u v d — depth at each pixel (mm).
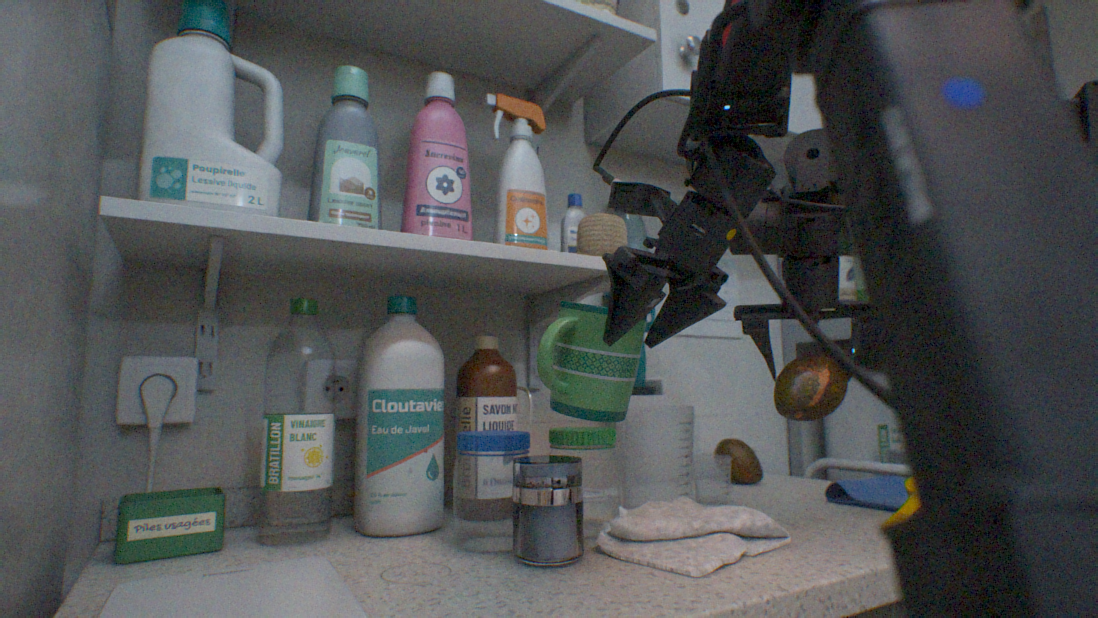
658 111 1052
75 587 556
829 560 616
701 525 666
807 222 650
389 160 981
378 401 753
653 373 1201
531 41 961
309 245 693
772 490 1047
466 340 1010
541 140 1135
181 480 785
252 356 845
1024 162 167
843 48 213
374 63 988
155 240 662
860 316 681
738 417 1304
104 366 759
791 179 678
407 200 835
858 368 293
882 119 186
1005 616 124
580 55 980
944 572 146
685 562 597
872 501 885
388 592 532
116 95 801
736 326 1327
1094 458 131
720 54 435
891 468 1144
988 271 153
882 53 192
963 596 139
